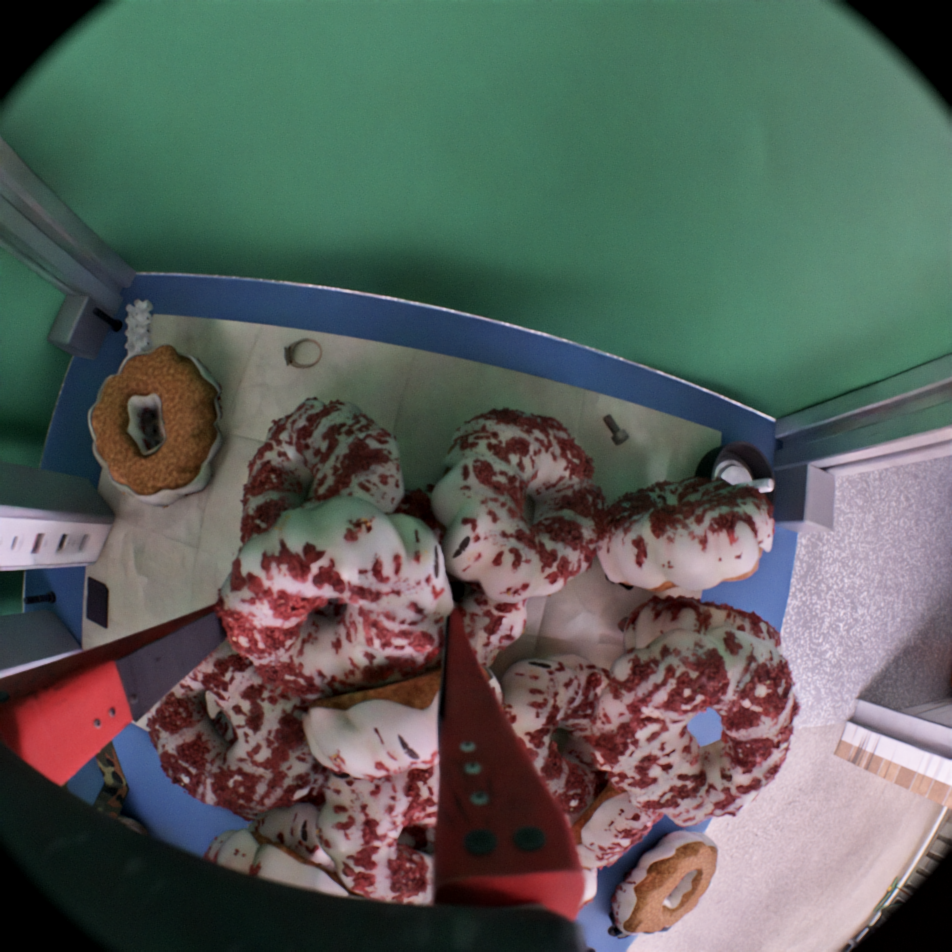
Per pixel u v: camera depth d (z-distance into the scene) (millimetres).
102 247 176
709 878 164
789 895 810
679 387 242
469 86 86
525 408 231
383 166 127
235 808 116
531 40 65
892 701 975
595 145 99
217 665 137
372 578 117
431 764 116
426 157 120
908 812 893
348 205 153
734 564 132
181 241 185
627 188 113
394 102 95
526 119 95
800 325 144
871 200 66
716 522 135
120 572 197
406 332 232
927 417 112
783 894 812
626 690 128
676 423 238
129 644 81
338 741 114
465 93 89
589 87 77
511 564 151
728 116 69
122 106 74
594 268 165
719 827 869
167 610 198
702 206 108
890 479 1094
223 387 219
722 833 865
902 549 1063
